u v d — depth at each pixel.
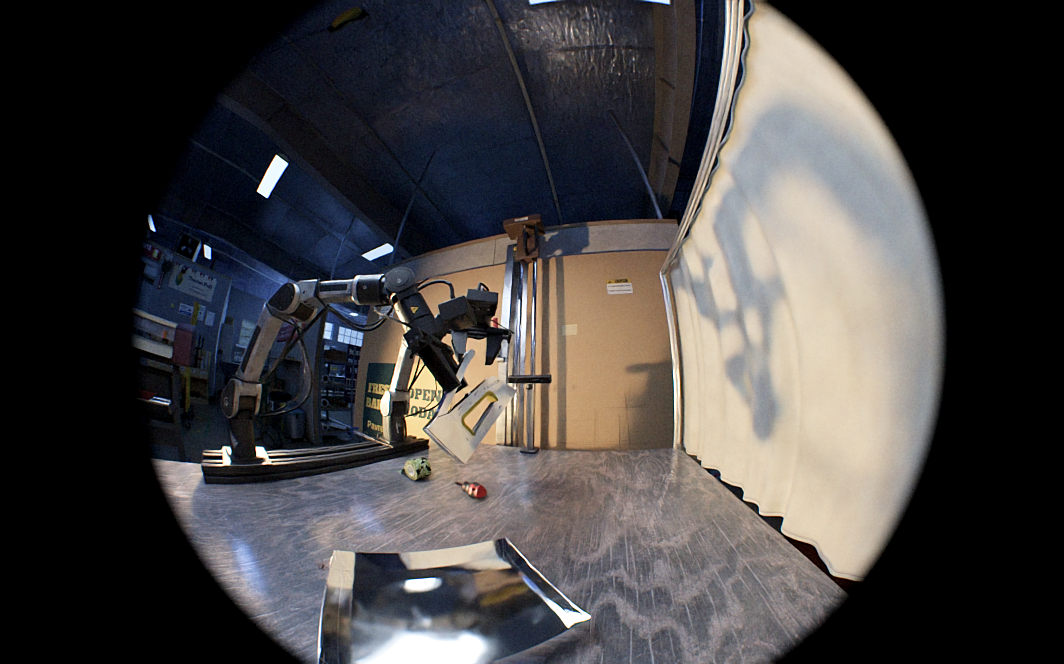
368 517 0.244
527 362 1.240
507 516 0.346
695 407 0.613
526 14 0.606
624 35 0.760
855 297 0.076
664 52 0.823
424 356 0.311
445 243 4.713
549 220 4.120
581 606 0.124
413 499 0.357
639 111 1.773
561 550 0.241
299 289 0.272
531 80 1.505
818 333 0.146
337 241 3.939
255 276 4.081
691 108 1.205
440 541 0.239
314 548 0.110
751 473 0.254
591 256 1.332
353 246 4.272
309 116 0.988
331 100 0.972
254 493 0.116
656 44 0.759
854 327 0.081
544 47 1.053
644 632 0.067
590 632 0.083
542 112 1.970
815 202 0.102
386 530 0.227
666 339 1.092
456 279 1.535
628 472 0.541
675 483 0.415
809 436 0.137
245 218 1.829
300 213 2.541
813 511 0.080
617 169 2.819
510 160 2.759
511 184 3.237
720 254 0.413
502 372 1.178
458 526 0.292
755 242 0.269
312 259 4.330
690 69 0.762
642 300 1.182
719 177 0.312
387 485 0.389
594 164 2.782
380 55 0.705
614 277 1.259
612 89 1.536
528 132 2.284
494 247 1.651
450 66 1.181
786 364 0.220
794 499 0.122
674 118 1.403
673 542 0.211
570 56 1.157
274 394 1.792
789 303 0.200
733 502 0.255
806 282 0.161
